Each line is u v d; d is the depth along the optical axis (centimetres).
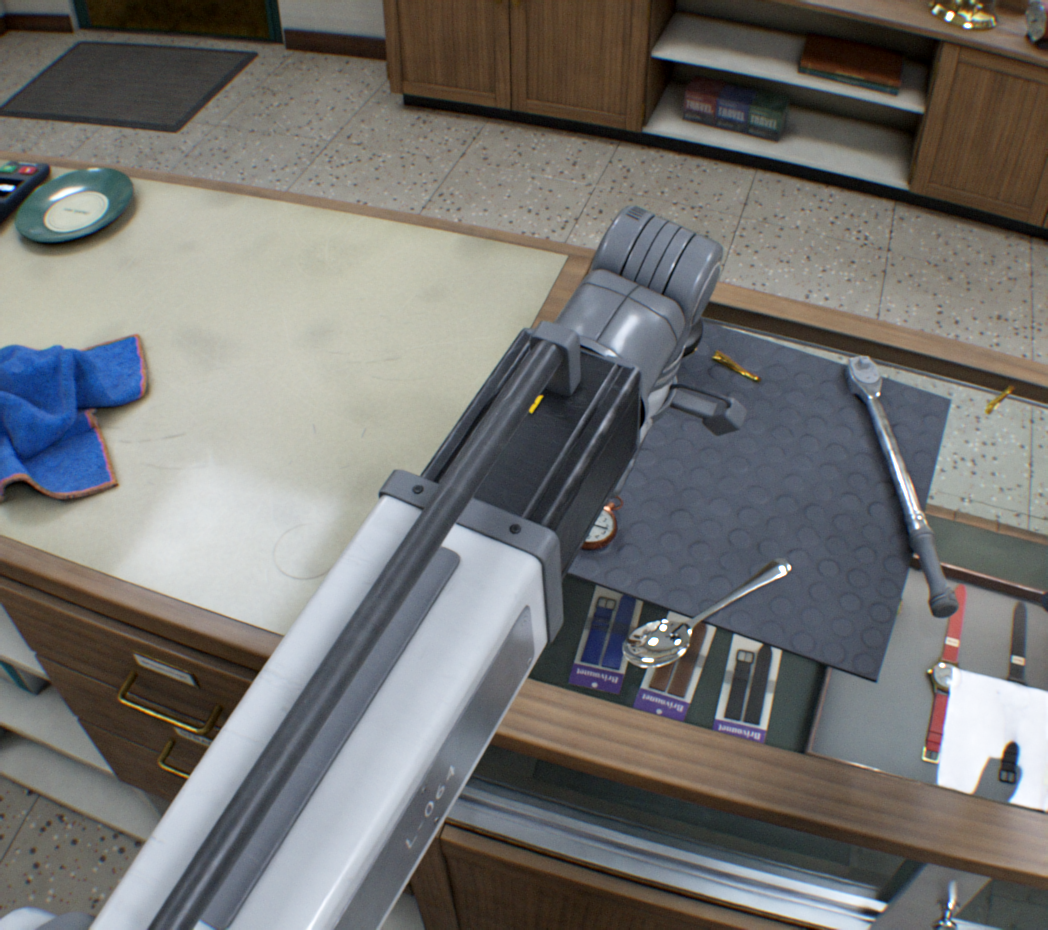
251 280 122.5
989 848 77.4
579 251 125.2
